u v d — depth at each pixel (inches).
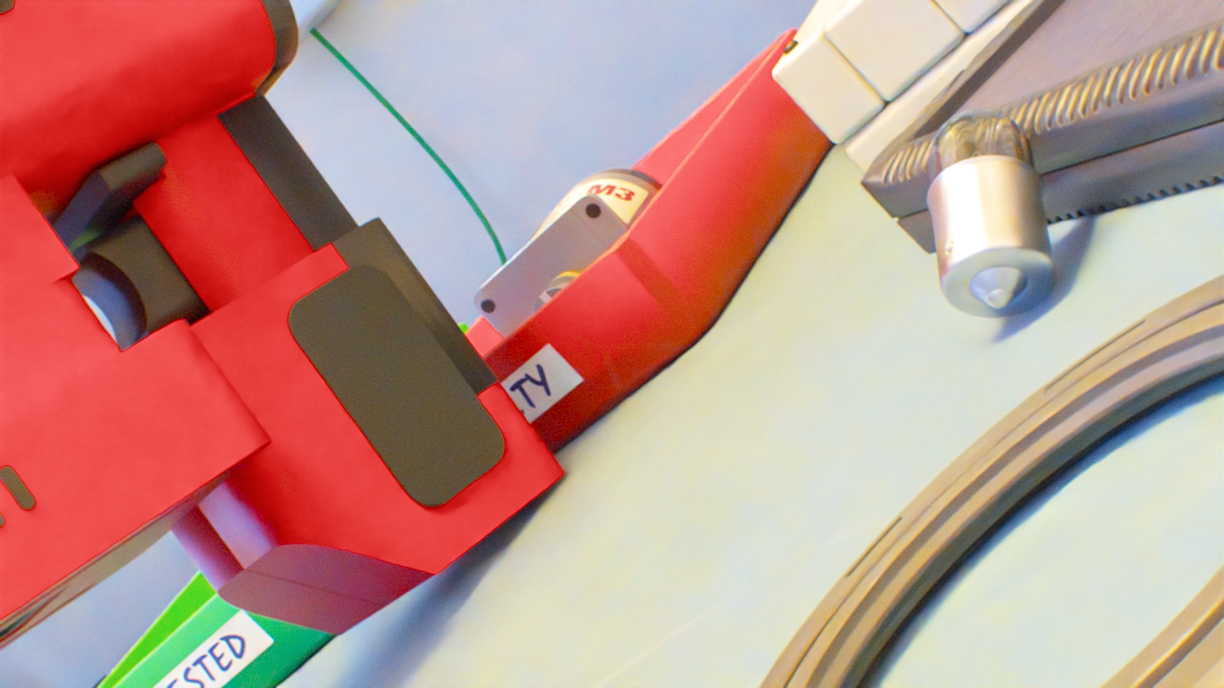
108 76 16.11
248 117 17.72
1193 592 6.59
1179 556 6.89
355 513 16.46
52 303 15.29
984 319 11.33
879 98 16.73
